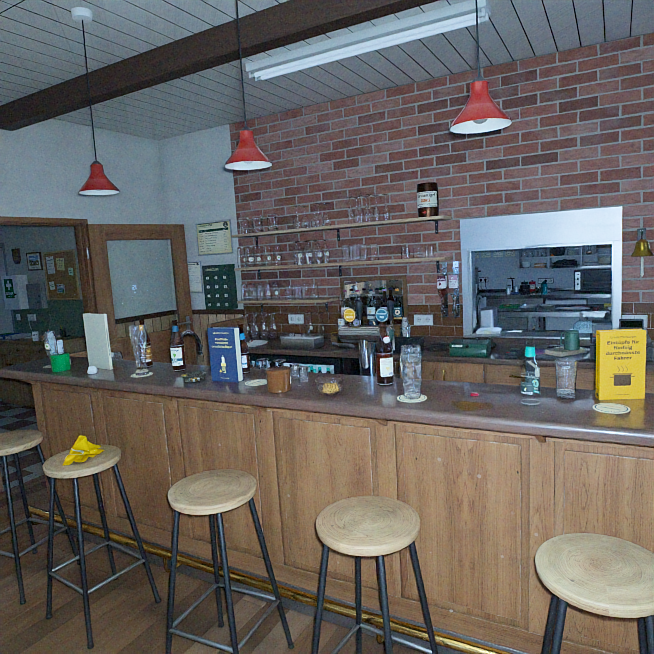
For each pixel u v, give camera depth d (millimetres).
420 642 2097
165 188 5284
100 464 2274
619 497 1666
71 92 3387
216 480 2038
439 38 3117
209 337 2316
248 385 2220
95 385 2526
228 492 1924
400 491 2061
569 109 3443
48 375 2717
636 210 3343
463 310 3929
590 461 1694
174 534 1945
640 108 3249
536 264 7811
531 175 3621
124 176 4882
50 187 4233
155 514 2796
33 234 6473
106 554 2970
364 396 1939
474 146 3776
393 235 4179
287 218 4635
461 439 1900
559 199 3558
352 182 4282
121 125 4592
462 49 3311
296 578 2371
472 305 3954
